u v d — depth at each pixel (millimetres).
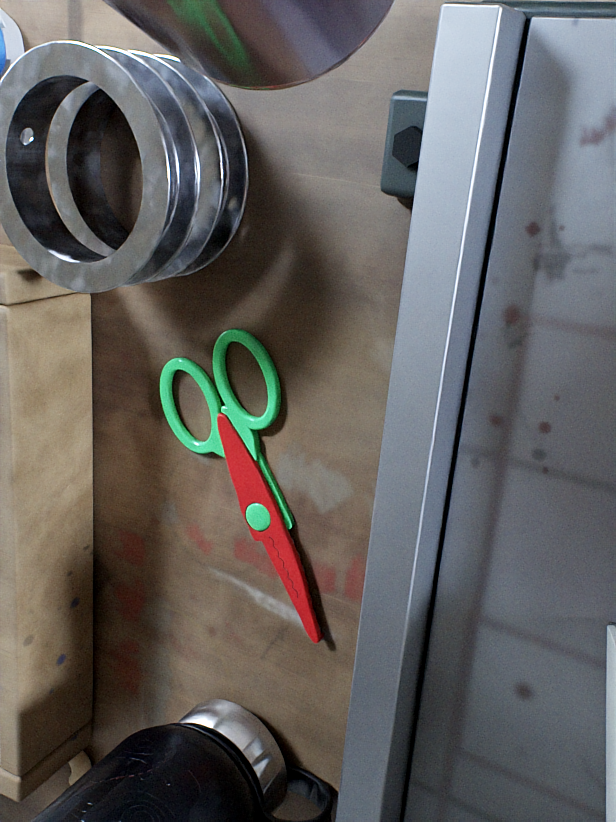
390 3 92
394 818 405
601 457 327
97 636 529
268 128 397
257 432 438
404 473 340
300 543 442
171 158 376
